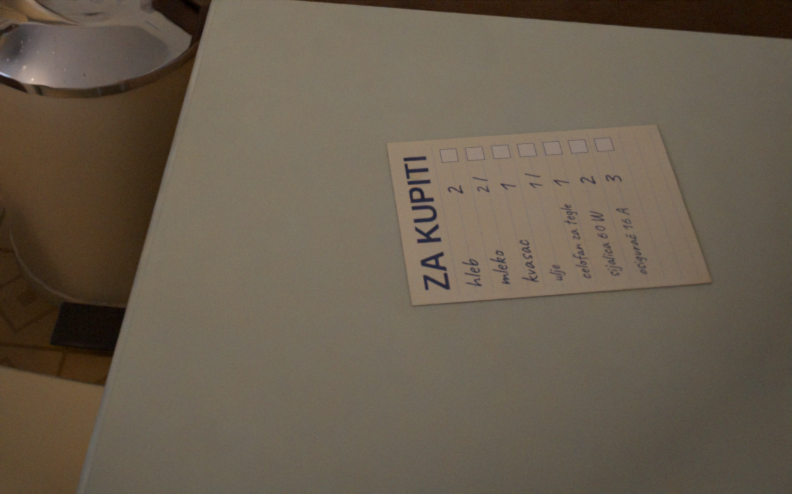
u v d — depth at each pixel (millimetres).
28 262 1544
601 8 1248
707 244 691
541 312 662
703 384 633
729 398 627
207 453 609
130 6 1323
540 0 1258
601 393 630
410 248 690
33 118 1327
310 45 798
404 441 613
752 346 647
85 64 1293
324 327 657
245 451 609
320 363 642
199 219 705
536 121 753
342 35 804
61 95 1292
